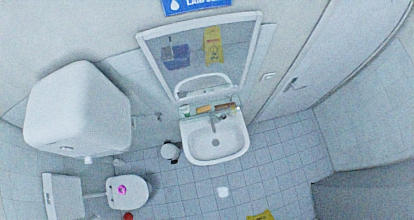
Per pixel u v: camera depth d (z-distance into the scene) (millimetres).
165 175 1859
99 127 429
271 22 525
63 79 369
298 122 2032
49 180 760
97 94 441
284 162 1852
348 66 1017
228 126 1289
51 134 329
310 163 1820
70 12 291
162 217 1667
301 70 937
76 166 1217
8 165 448
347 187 1026
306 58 808
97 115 422
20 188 499
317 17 514
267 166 1849
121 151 617
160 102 908
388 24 508
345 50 781
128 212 1673
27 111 339
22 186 527
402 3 273
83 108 369
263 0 428
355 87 1234
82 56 449
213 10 441
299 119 2047
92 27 368
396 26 497
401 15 378
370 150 1115
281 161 1859
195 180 1828
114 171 1870
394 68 708
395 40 604
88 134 390
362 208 798
